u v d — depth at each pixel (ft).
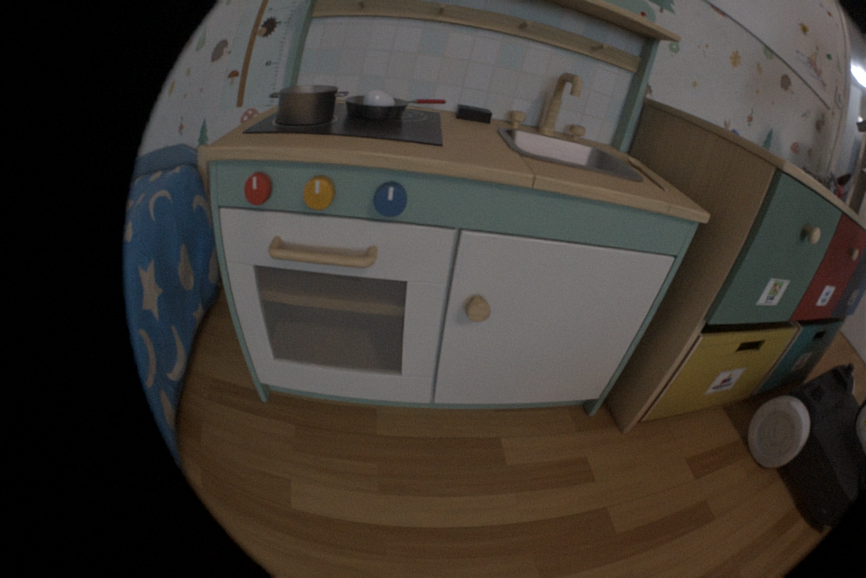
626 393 2.542
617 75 2.377
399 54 1.974
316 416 1.932
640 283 1.954
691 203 1.831
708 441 2.555
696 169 2.074
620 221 1.702
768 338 2.392
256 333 1.541
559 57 2.228
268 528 1.040
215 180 1.081
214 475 1.072
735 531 1.714
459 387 2.076
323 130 1.338
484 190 1.466
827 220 1.761
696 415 2.810
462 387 2.081
